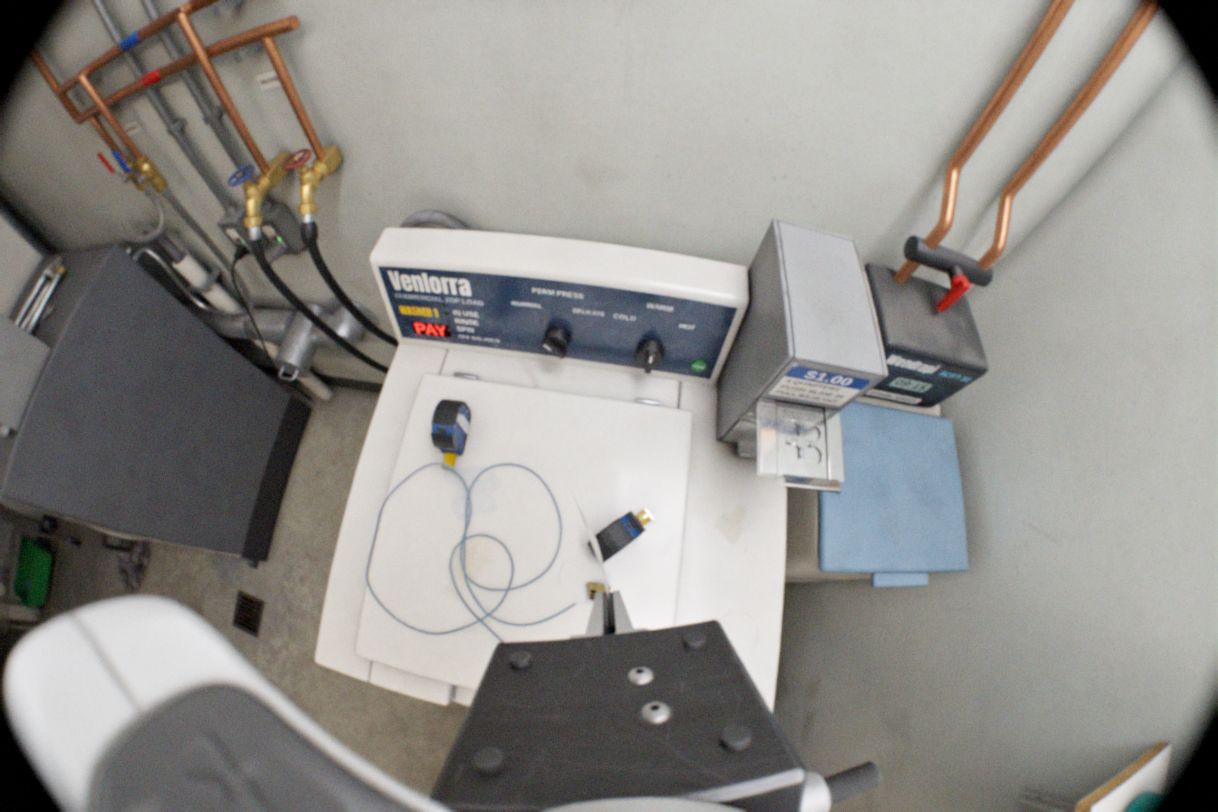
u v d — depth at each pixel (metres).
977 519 0.574
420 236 0.558
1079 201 0.365
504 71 0.448
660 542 0.561
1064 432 0.414
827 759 0.779
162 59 0.320
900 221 0.563
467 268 0.546
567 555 0.547
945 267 0.500
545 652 0.107
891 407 0.677
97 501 0.584
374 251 0.545
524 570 0.536
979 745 0.400
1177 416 0.226
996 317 0.577
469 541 0.546
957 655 0.529
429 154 0.581
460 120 0.522
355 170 0.607
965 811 0.354
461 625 0.499
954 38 0.285
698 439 0.644
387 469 0.595
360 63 0.421
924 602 0.659
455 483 0.576
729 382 0.609
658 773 0.059
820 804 0.060
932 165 0.454
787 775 0.053
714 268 0.558
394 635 0.484
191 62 0.318
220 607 1.194
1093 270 0.358
